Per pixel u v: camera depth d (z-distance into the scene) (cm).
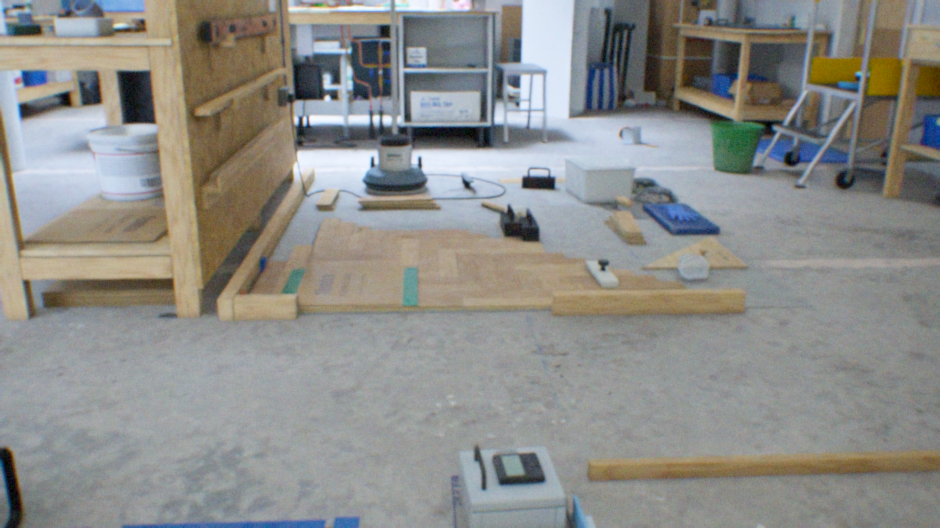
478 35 554.5
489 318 252.6
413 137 580.9
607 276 279.2
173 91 229.6
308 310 255.3
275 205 389.3
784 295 273.7
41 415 191.5
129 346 230.0
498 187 429.4
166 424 188.0
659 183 443.6
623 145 560.8
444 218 367.3
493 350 229.5
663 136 600.2
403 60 554.8
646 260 309.8
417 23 549.7
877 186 441.1
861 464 169.7
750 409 197.2
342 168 476.2
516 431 186.3
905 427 189.2
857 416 194.2
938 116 400.6
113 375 212.2
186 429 185.9
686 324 249.1
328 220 356.6
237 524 151.8
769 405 199.2
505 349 230.2
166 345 230.9
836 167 491.6
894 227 359.9
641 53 821.3
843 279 291.1
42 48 223.9
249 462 172.9
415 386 207.7
